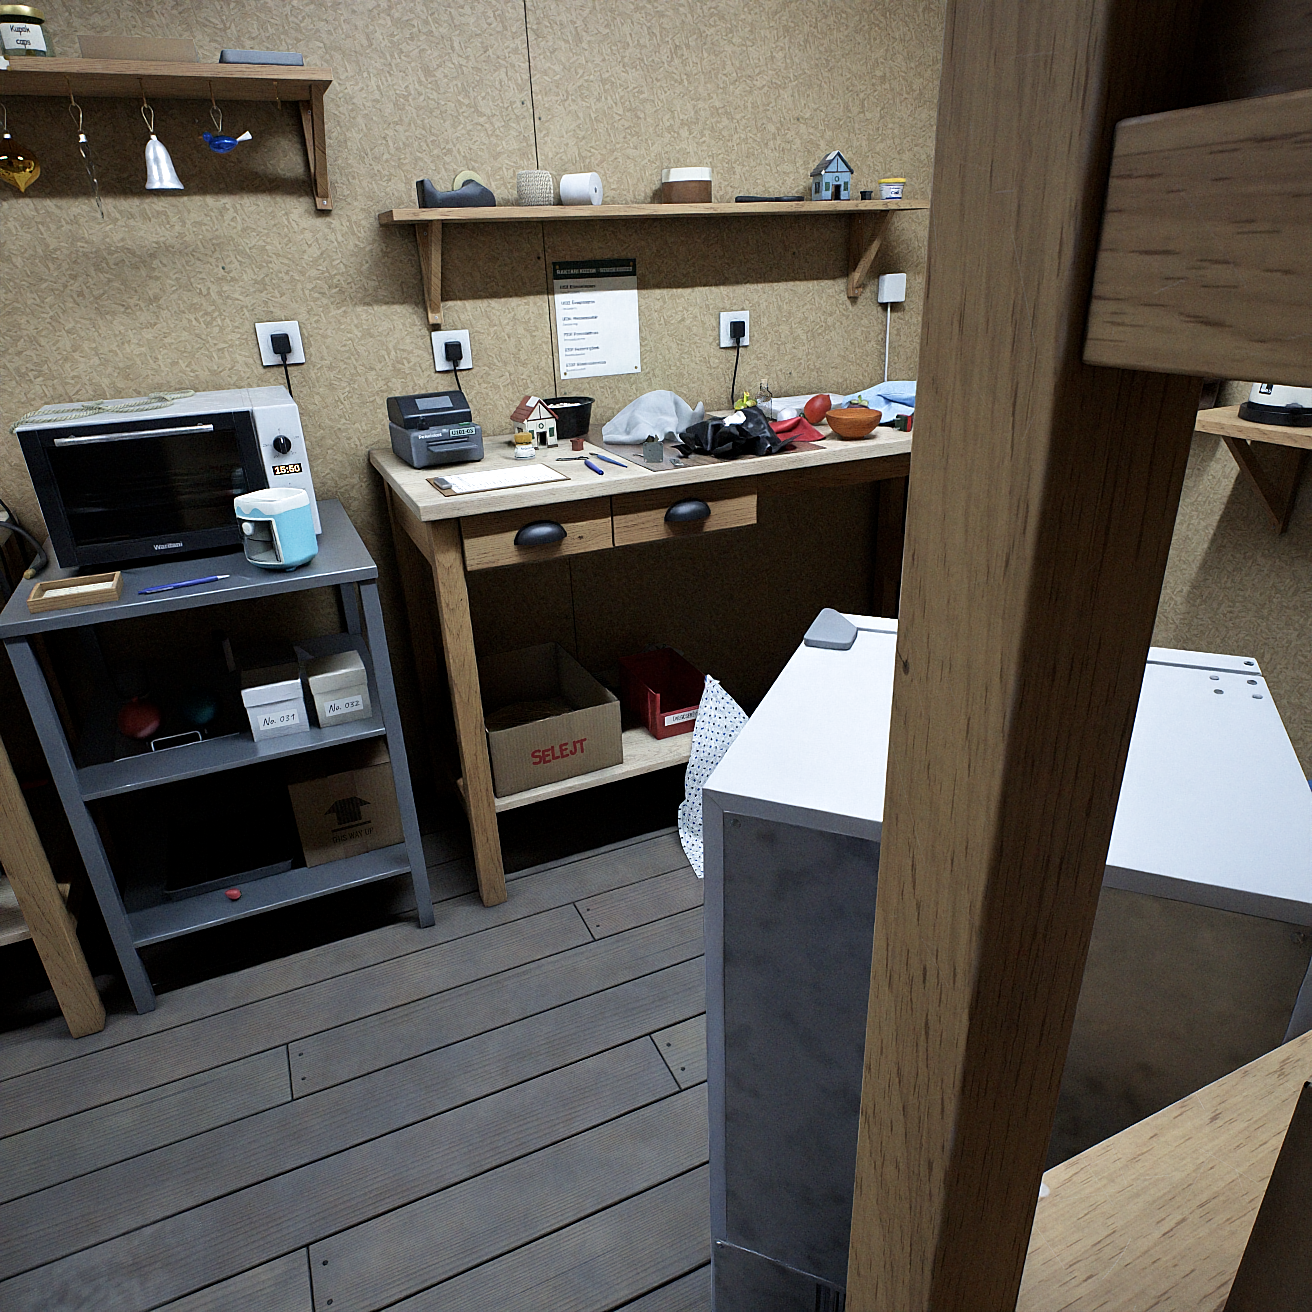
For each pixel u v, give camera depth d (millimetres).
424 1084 1557
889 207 2192
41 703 1463
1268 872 660
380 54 1811
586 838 2200
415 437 1815
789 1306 1033
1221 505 2074
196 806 2097
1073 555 199
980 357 197
